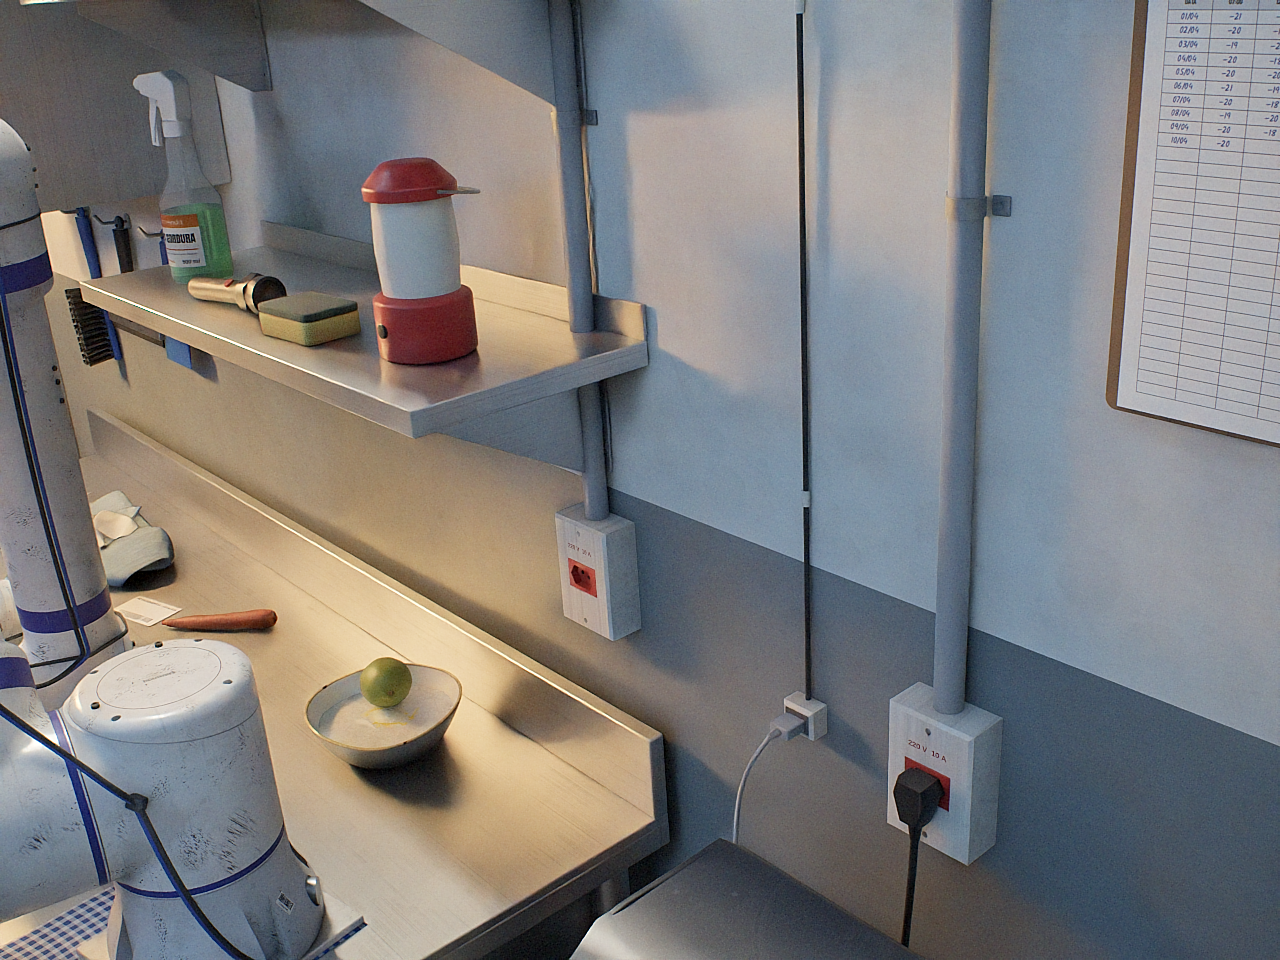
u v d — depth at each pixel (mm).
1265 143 711
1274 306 734
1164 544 851
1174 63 736
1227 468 802
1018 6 819
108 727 1046
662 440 1227
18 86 1577
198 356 2085
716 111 1048
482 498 1517
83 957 1196
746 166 1041
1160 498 844
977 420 939
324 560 1830
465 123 1323
